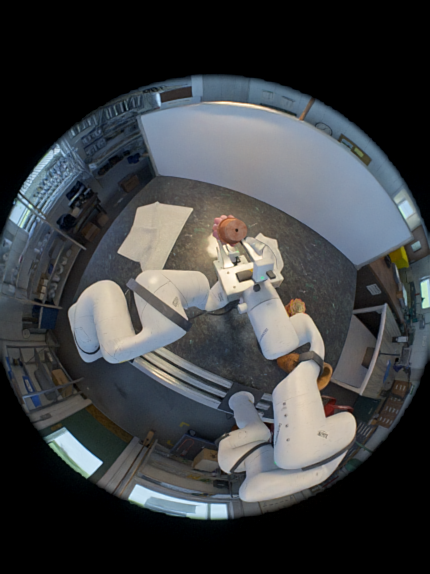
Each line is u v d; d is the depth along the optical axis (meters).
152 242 0.717
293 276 0.713
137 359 0.611
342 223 0.550
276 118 0.186
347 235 0.592
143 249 0.709
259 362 0.643
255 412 0.420
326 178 0.374
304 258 0.732
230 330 0.669
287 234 0.756
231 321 0.676
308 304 0.689
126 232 0.759
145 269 0.706
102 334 0.201
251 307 0.272
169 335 0.222
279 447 0.098
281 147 0.354
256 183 0.677
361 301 1.171
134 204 0.802
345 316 0.676
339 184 0.347
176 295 0.259
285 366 0.546
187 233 0.750
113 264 0.724
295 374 0.184
